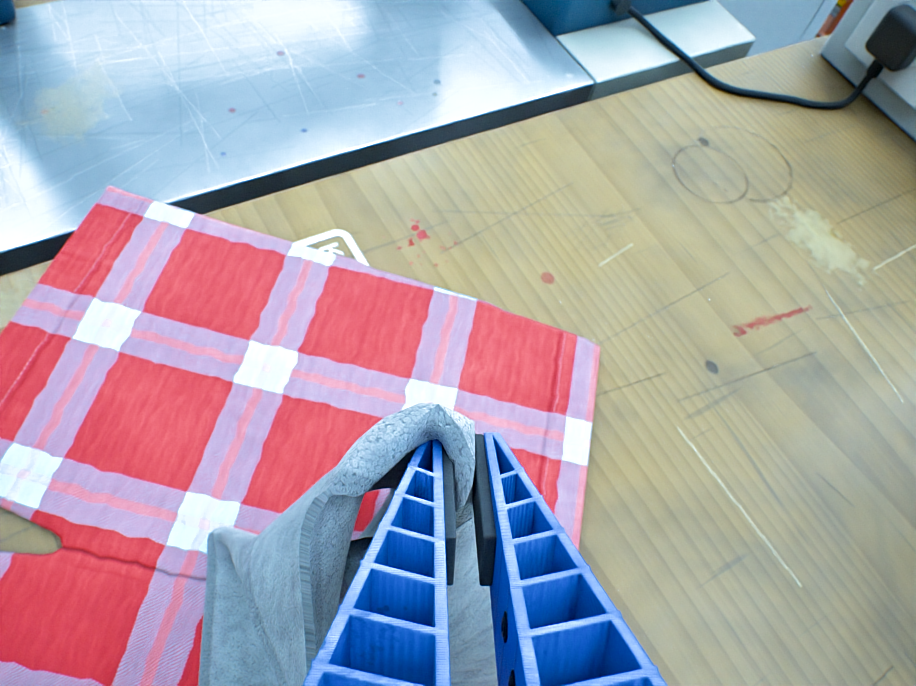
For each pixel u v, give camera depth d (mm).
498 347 432
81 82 497
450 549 113
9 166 451
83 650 316
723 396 445
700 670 359
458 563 166
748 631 373
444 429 130
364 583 95
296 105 517
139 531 346
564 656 90
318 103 521
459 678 250
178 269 425
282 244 446
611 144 547
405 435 126
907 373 478
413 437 128
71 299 404
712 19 657
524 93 562
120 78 504
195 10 553
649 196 525
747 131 581
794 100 606
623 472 408
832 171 573
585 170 528
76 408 372
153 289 415
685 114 580
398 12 590
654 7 643
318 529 126
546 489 391
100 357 389
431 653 87
